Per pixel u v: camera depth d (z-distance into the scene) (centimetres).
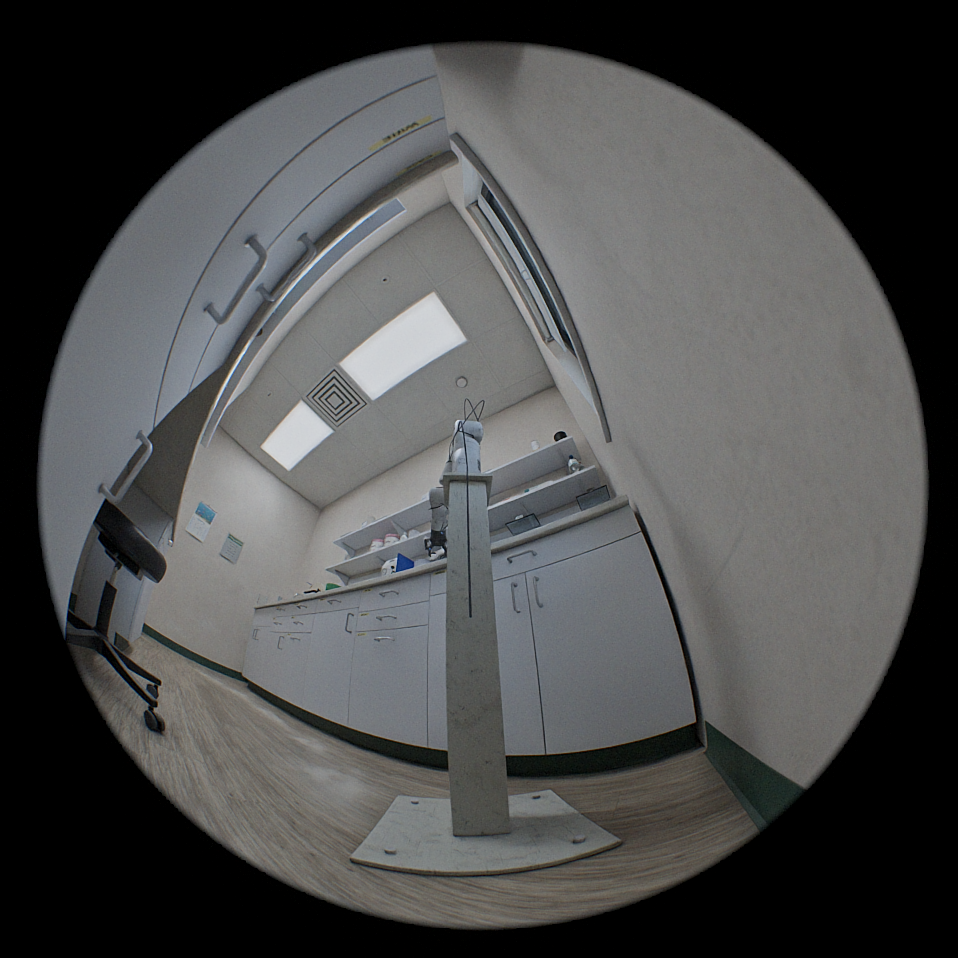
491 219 91.3
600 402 77.7
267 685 124.3
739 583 22.1
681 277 13.7
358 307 190.0
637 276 20.1
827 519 7.0
